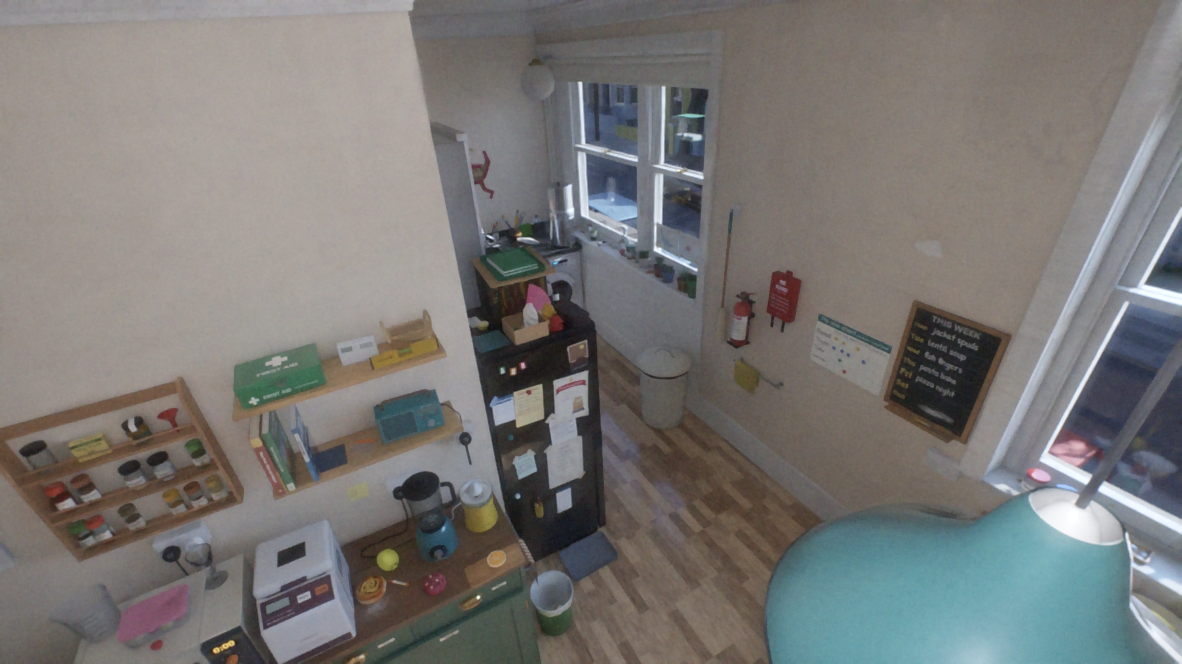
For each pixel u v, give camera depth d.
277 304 1.616
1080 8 1.535
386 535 2.159
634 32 3.418
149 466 1.637
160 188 1.358
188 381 1.587
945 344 2.169
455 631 2.002
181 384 1.548
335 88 1.449
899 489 2.591
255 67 1.346
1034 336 1.863
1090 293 1.799
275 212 1.507
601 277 4.872
